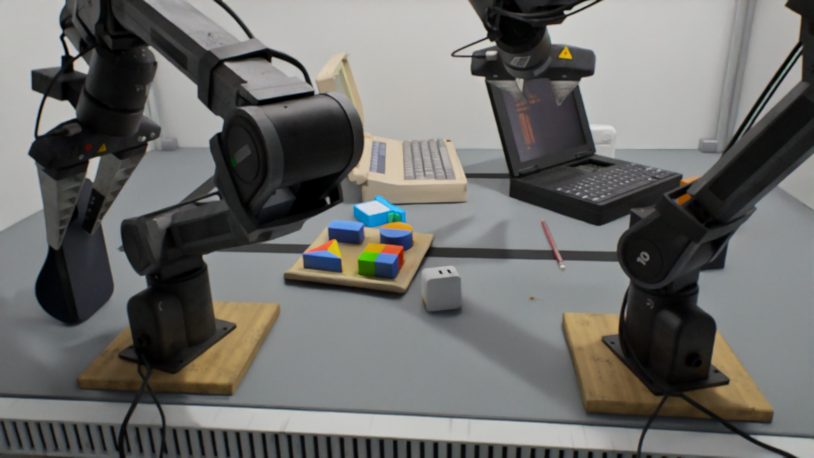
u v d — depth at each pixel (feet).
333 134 1.428
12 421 2.022
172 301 2.131
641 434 1.796
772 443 1.813
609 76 4.592
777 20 3.927
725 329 2.364
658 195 3.636
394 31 4.643
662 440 1.831
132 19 1.749
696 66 4.505
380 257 2.769
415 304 2.597
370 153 4.178
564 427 1.891
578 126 4.151
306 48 4.757
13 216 3.583
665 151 4.680
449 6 4.540
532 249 3.083
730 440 1.827
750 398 1.913
